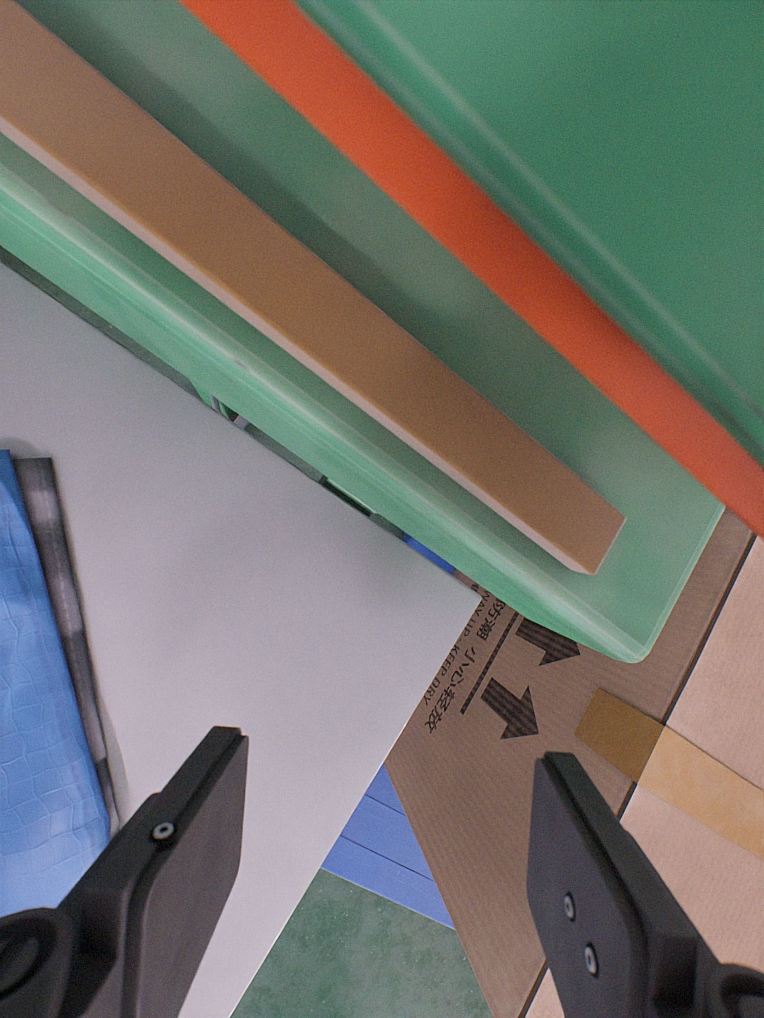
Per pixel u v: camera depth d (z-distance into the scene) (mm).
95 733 122
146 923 54
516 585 105
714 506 116
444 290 95
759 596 371
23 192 74
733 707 362
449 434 86
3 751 113
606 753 366
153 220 72
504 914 361
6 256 729
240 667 134
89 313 762
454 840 447
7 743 113
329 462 106
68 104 69
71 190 76
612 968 57
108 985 51
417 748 585
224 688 133
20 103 67
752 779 368
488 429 89
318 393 87
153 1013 58
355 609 144
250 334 84
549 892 78
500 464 90
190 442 130
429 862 457
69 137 69
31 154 73
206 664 132
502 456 90
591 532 96
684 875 348
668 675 363
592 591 105
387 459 91
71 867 116
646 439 110
